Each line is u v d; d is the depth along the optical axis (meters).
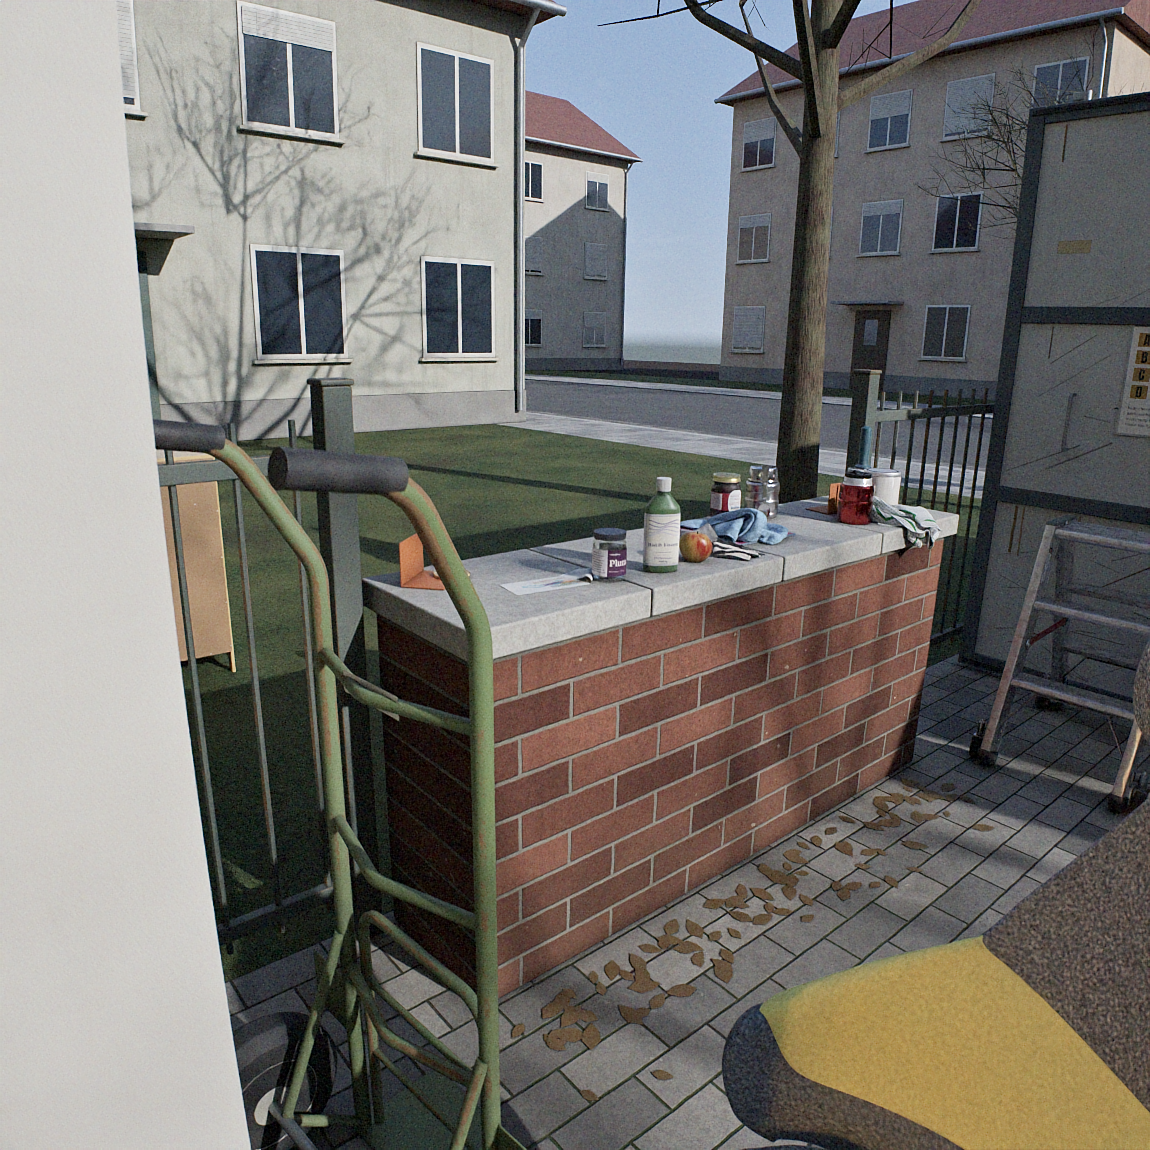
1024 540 3.236
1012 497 3.233
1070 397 2.967
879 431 2.807
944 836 2.292
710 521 2.202
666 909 1.988
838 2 5.367
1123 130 2.733
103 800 0.483
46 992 0.484
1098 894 0.922
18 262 0.400
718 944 1.871
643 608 1.677
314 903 1.777
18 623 0.435
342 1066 1.527
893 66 5.674
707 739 1.961
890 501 2.401
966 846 2.245
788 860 2.183
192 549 3.144
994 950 0.971
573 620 1.562
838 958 1.827
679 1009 1.682
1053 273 2.990
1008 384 3.172
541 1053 1.570
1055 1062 0.883
